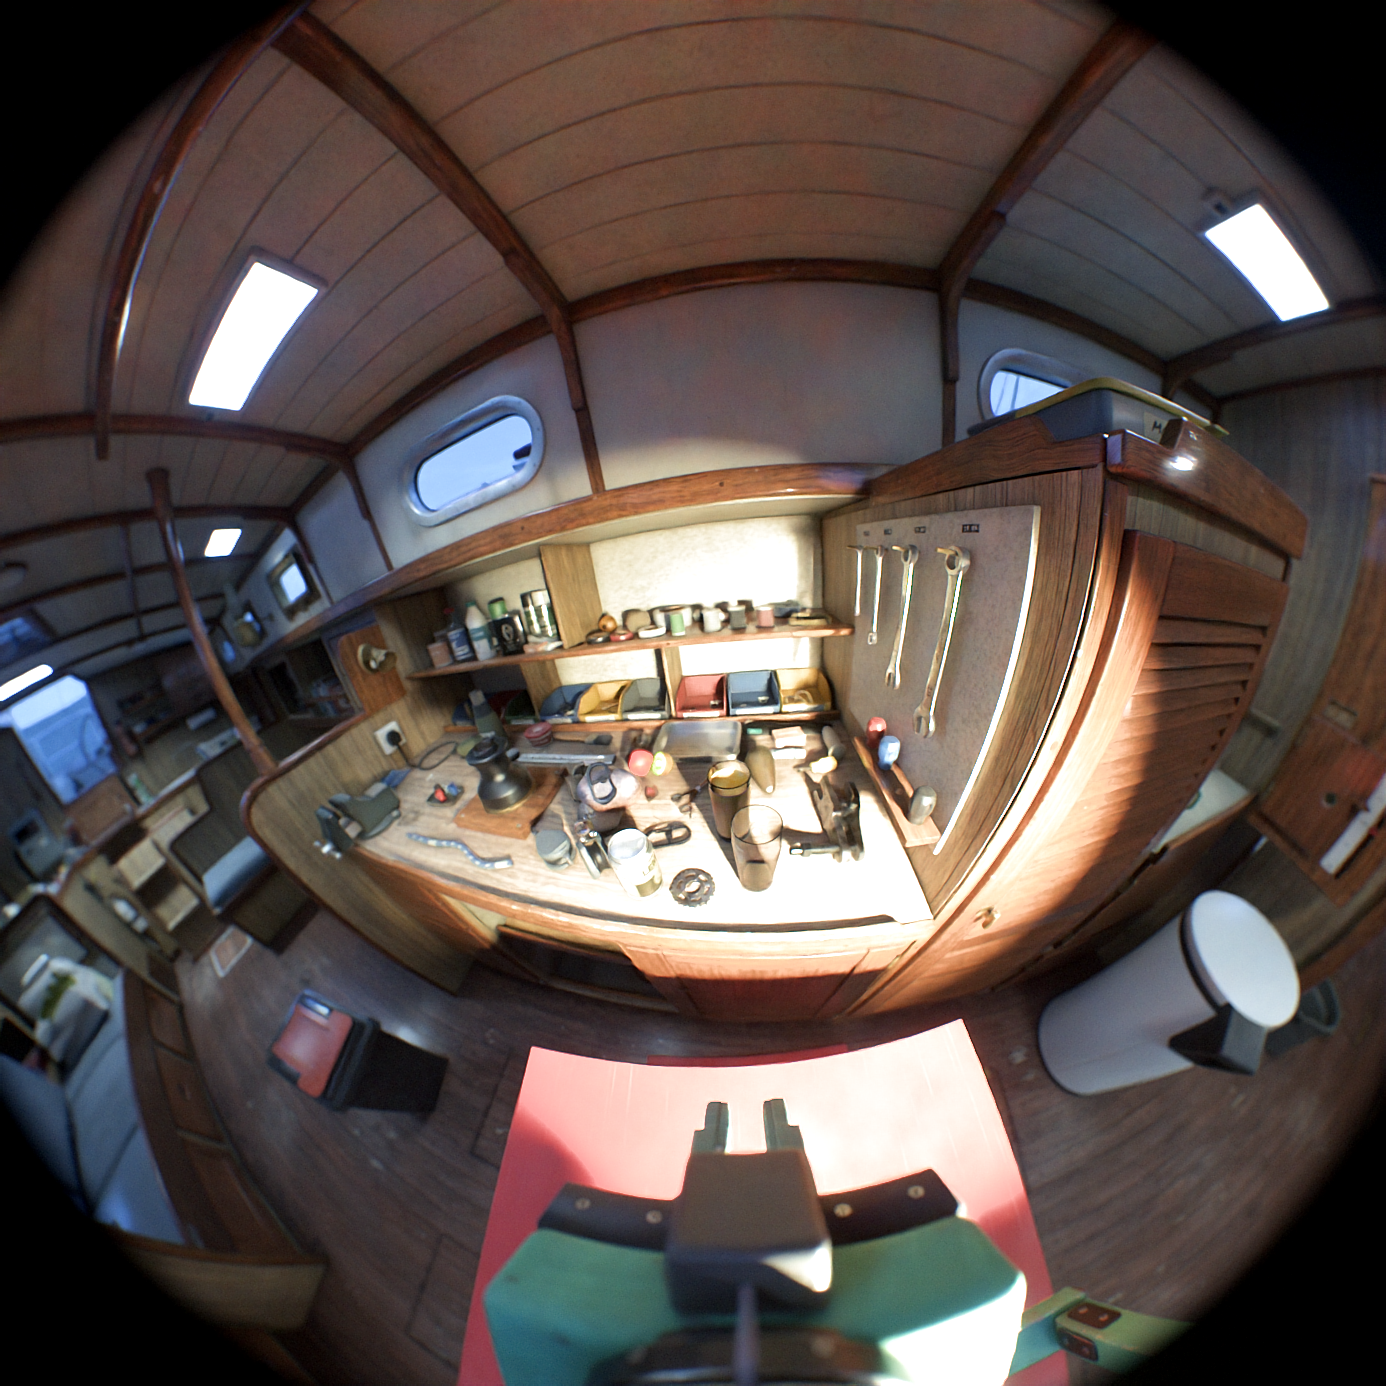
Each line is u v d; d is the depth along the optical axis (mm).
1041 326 200
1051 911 295
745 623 781
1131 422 79
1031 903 279
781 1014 609
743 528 840
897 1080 168
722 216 177
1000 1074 359
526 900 425
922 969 393
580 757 790
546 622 933
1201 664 102
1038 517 155
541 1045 666
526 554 816
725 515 734
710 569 907
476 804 623
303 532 562
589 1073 214
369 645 719
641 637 798
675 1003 595
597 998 839
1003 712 232
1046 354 230
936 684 307
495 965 761
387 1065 354
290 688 1287
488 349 347
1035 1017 447
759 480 482
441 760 838
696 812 589
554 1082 200
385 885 591
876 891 376
